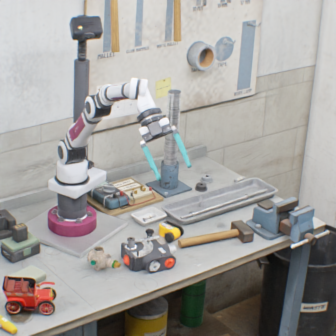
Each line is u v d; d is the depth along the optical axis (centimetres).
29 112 293.4
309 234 283.9
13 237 270.6
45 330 238.8
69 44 292.6
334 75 370.7
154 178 331.5
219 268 276.5
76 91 278.2
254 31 343.7
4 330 236.3
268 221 293.1
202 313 354.7
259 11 341.1
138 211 301.6
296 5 356.0
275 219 289.9
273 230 292.0
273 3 346.9
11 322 240.0
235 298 409.4
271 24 351.0
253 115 365.9
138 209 307.6
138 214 301.5
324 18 367.0
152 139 226.3
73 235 283.2
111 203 301.1
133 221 299.2
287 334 325.3
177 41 311.2
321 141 387.3
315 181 396.7
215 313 403.3
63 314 245.5
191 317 352.1
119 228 291.7
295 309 320.9
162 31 313.9
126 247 272.3
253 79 354.4
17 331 236.3
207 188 324.8
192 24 321.6
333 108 376.1
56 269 267.7
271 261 354.1
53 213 288.2
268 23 349.6
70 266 269.9
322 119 383.4
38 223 290.8
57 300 251.9
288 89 373.6
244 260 283.1
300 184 405.6
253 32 343.6
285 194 401.6
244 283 409.1
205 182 329.6
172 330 351.7
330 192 390.2
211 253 281.9
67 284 260.2
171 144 314.0
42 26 282.8
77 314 246.0
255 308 408.5
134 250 270.7
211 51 326.9
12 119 290.1
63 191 278.9
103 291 257.9
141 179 330.1
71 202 281.5
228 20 332.4
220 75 341.5
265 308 366.6
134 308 330.7
